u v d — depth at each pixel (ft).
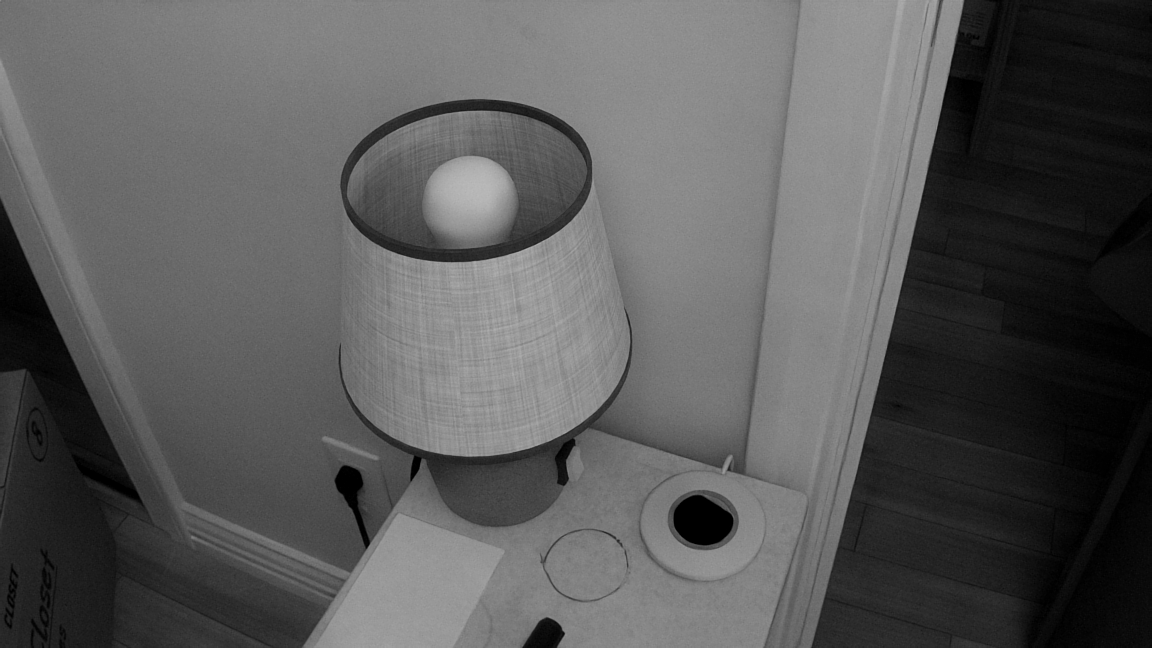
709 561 2.354
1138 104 7.556
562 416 2.061
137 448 3.977
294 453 3.592
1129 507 3.189
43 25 2.749
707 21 2.013
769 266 2.238
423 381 1.951
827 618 4.250
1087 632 3.421
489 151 2.297
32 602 3.248
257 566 4.227
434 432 2.005
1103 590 3.319
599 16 2.093
